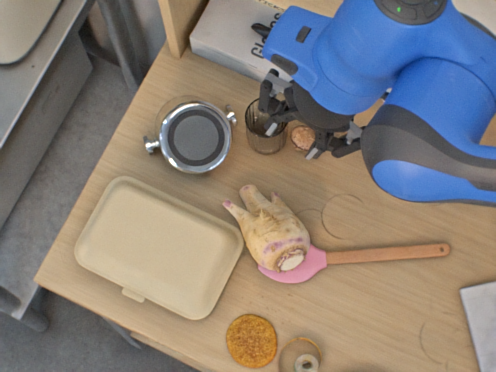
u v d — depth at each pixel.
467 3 1.196
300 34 1.007
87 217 1.554
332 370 1.481
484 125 0.913
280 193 1.559
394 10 0.869
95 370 2.379
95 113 2.243
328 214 1.548
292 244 1.445
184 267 1.449
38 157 2.171
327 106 1.014
